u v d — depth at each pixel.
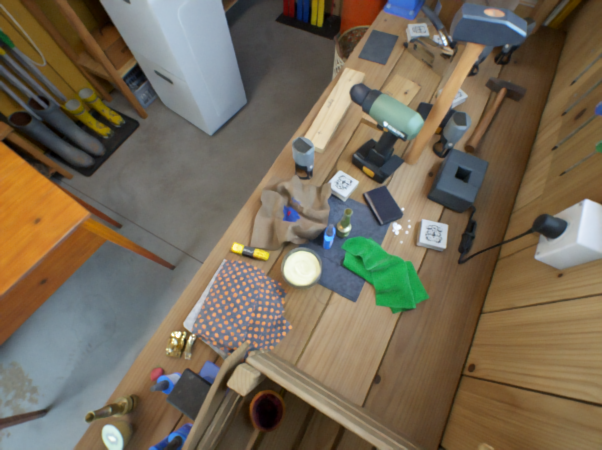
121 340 1.461
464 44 0.969
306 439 0.544
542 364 0.414
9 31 1.522
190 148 1.924
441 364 0.598
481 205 0.738
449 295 0.652
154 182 1.826
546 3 0.890
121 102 2.102
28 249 0.869
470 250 0.692
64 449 1.287
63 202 0.930
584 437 0.313
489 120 0.817
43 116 1.660
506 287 0.597
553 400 0.370
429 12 0.834
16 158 1.003
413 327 0.627
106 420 0.573
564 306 0.427
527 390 0.424
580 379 0.349
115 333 1.475
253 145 1.921
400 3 1.029
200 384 0.487
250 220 0.737
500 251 0.697
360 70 0.938
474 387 0.538
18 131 1.752
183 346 0.621
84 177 1.853
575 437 0.322
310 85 2.123
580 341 0.374
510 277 0.601
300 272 0.636
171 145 1.937
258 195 0.765
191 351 0.619
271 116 2.016
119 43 1.700
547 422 0.363
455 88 0.554
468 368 0.586
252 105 2.060
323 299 0.655
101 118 2.041
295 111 2.028
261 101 2.073
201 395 0.481
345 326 0.631
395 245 0.701
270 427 0.520
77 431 1.313
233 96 1.865
